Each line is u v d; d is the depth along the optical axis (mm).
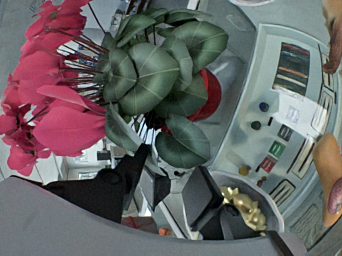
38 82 52
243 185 160
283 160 398
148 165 202
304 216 452
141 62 96
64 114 56
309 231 309
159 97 94
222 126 1265
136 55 95
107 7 4034
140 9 3654
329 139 53
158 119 236
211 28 81
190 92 107
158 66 93
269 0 68
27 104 66
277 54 365
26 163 69
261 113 486
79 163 7950
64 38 70
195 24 86
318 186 414
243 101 502
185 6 1594
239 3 127
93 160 8510
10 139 50
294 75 310
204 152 118
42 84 56
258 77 476
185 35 94
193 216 65
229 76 763
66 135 56
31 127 93
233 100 1130
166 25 845
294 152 355
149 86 97
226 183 188
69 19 56
